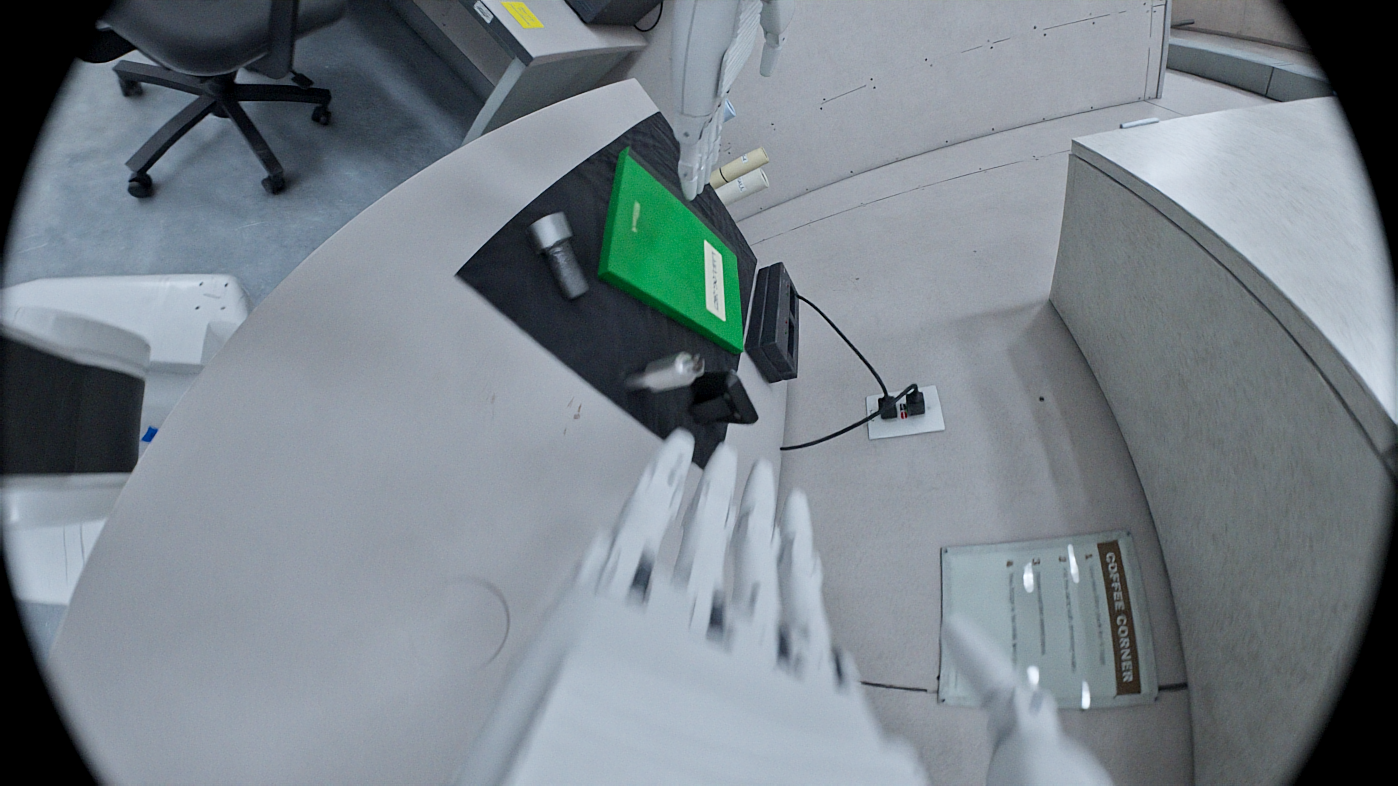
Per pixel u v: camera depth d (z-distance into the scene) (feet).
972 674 0.187
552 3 1.384
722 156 3.605
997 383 1.351
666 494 0.317
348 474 0.365
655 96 3.051
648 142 1.232
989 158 2.181
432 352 0.516
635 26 2.271
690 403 1.194
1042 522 0.930
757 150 2.788
